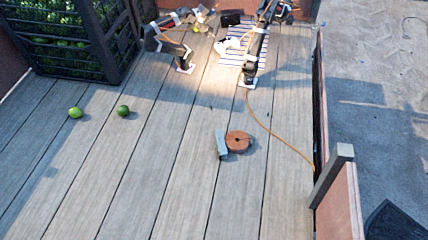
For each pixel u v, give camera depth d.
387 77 2.714
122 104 1.595
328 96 2.579
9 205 1.248
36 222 1.196
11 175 1.334
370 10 3.421
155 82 1.698
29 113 1.567
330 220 0.968
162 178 1.310
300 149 1.393
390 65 2.817
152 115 1.542
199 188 1.277
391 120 2.398
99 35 1.416
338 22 3.280
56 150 1.415
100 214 1.212
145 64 1.800
